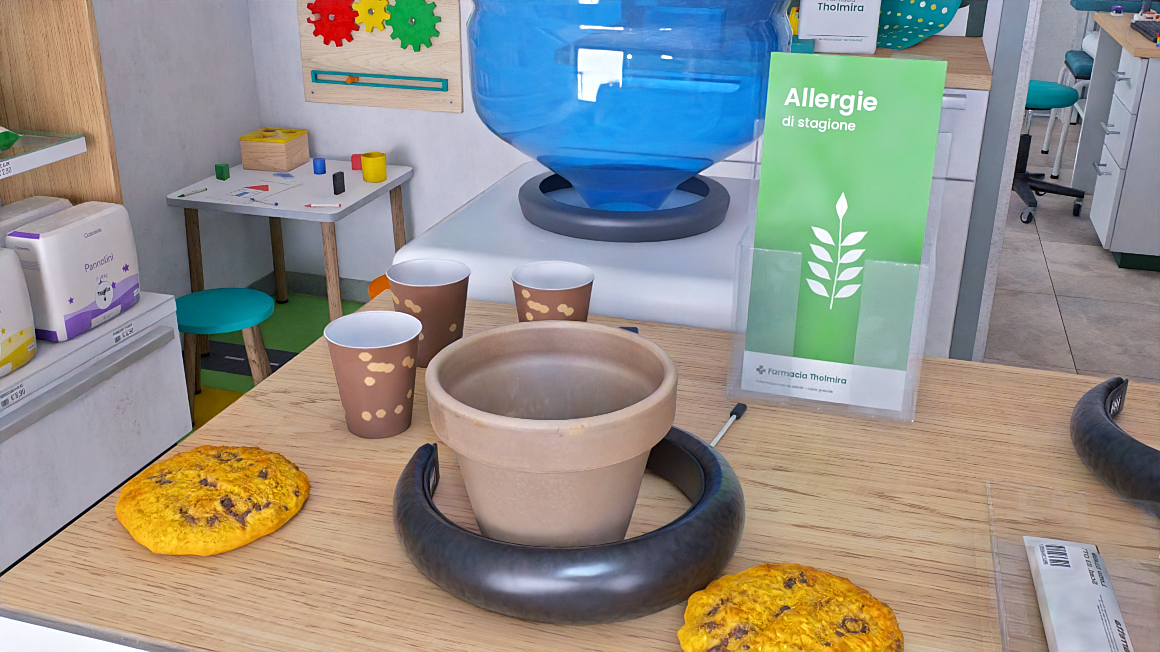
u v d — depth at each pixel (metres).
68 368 2.021
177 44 2.897
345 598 0.498
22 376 1.932
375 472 0.602
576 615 0.469
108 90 2.669
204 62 3.016
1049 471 0.611
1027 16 2.585
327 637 0.473
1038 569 0.496
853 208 0.648
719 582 0.492
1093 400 0.631
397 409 0.634
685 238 0.897
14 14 2.168
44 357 2.008
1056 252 3.951
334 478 0.596
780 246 0.667
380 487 0.588
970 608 0.496
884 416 0.671
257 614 0.487
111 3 2.643
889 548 0.540
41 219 2.074
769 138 0.652
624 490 0.489
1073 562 0.496
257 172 3.082
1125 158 3.661
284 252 3.457
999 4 2.602
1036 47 6.048
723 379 0.718
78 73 2.174
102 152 2.227
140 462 2.264
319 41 3.134
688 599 0.500
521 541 0.491
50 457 2.012
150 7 2.778
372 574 0.515
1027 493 0.589
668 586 0.474
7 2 2.162
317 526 0.552
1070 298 3.521
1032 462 0.620
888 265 0.651
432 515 0.505
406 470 0.557
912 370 0.734
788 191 0.657
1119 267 3.801
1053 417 0.672
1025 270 3.767
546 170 1.096
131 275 2.206
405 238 3.212
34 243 1.984
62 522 2.063
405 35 3.036
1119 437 0.581
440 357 0.507
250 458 0.583
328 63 3.151
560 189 1.031
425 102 3.107
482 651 0.465
